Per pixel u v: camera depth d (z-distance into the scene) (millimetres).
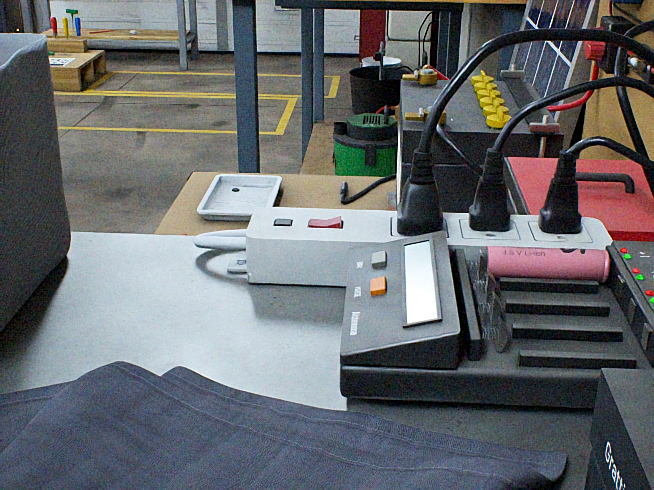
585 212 659
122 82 4806
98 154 3606
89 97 4491
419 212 492
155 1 5428
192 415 377
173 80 4858
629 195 694
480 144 914
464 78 477
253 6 1787
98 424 354
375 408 393
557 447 367
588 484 307
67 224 530
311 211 533
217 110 4268
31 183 484
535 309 425
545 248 456
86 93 4568
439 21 3830
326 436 368
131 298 490
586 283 446
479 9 2955
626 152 476
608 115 1098
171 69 5120
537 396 381
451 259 491
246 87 1849
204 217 1116
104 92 4590
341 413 383
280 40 5481
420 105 1009
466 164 863
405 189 496
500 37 476
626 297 422
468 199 941
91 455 339
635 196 692
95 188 3227
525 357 380
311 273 501
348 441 365
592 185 715
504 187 496
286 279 503
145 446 353
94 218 2953
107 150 3658
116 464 340
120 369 392
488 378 379
